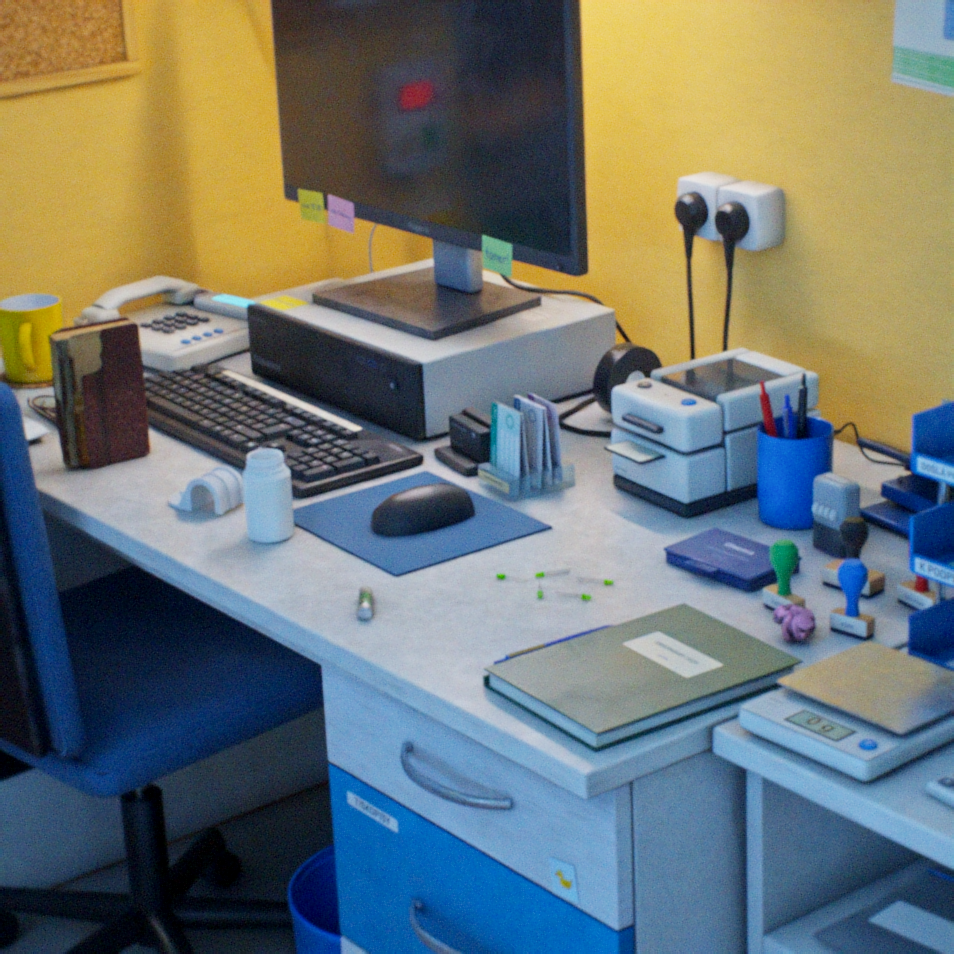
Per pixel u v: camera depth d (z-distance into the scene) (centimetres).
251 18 320.3
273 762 347.0
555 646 211.7
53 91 305.0
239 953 310.2
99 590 302.9
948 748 194.6
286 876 328.1
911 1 241.9
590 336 279.8
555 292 285.2
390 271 300.7
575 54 254.5
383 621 223.2
